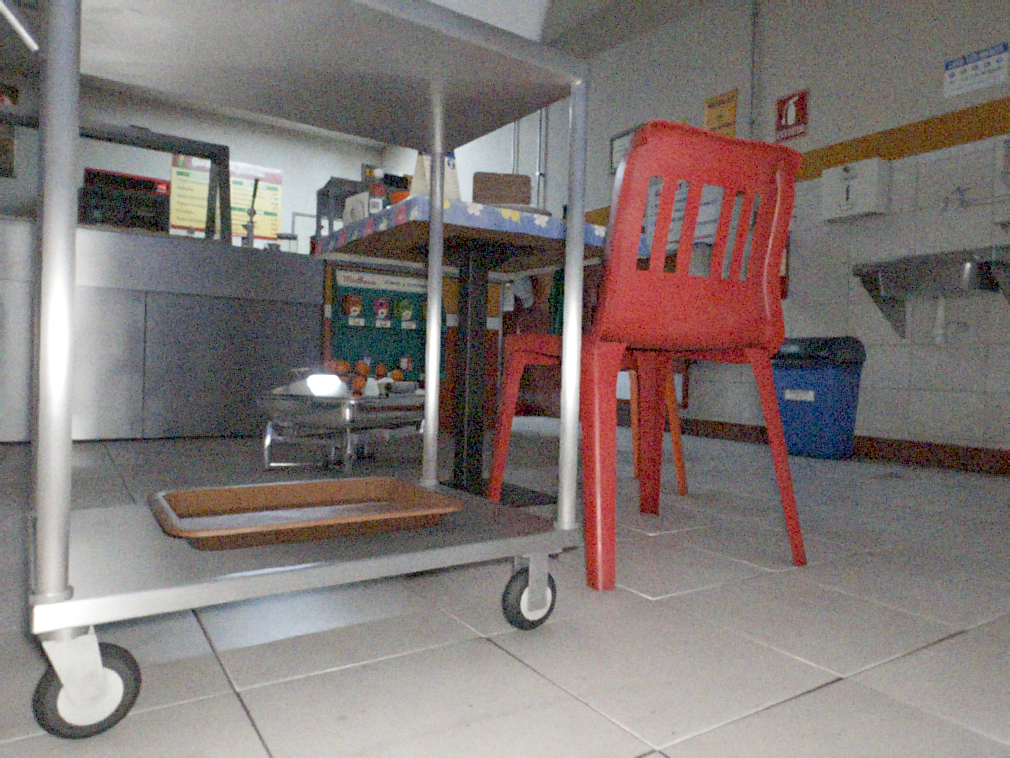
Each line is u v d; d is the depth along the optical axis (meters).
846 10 3.420
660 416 1.767
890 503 2.070
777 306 1.393
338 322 3.442
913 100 3.143
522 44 0.885
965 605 1.143
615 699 0.778
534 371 5.577
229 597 0.695
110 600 0.634
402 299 3.626
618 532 1.590
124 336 3.035
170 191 6.465
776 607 1.104
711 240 4.078
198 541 0.779
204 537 0.775
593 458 1.212
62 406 0.612
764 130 3.805
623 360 1.752
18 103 6.384
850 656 0.918
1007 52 2.831
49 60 0.604
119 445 2.881
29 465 2.292
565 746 0.677
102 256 2.963
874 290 2.993
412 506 1.044
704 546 1.483
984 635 1.009
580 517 1.740
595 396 1.231
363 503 1.075
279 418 2.309
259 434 3.363
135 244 3.030
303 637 0.927
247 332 3.319
